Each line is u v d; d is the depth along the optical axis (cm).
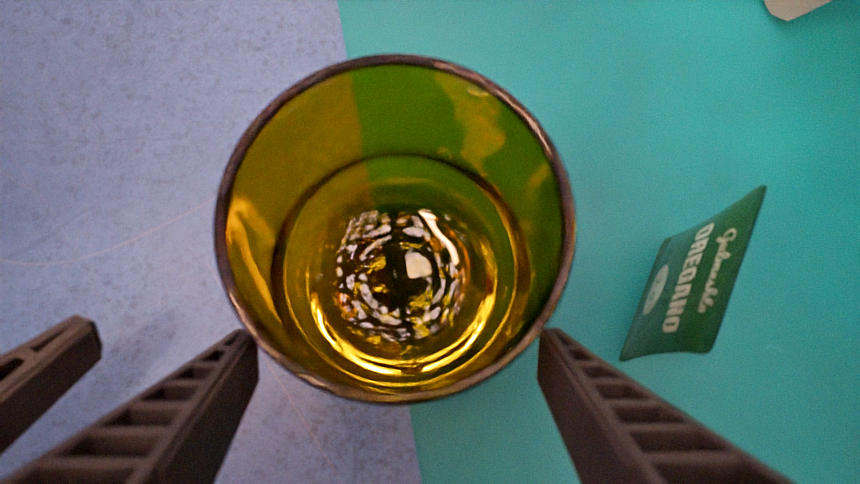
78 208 21.9
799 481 20.1
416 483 20.1
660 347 17.4
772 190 22.3
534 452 20.1
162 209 21.9
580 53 23.4
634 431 10.1
